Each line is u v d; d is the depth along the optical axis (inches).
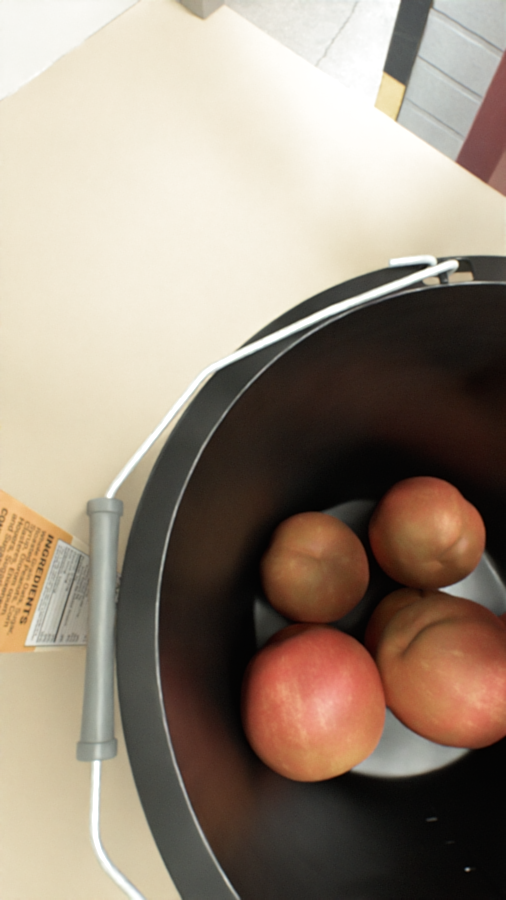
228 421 9.92
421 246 23.37
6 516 9.06
